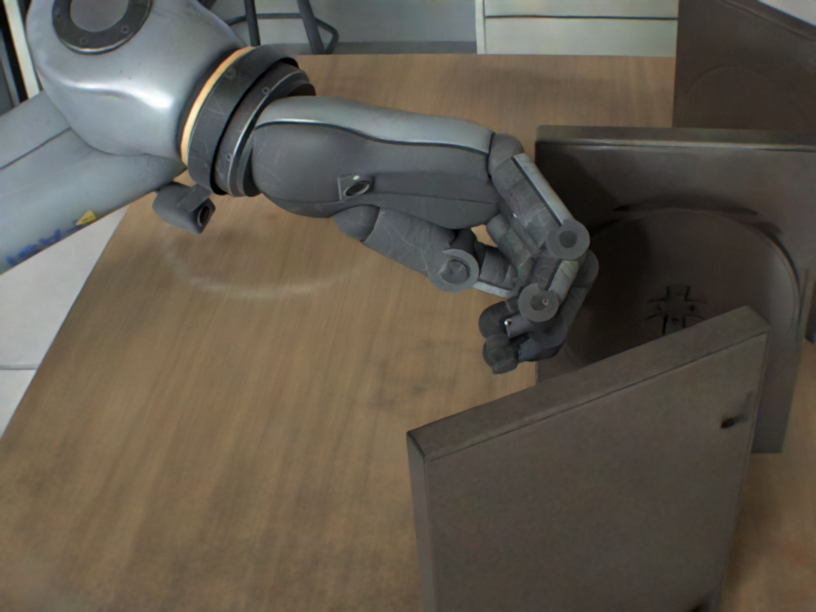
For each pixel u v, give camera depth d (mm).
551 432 362
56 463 621
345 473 602
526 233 458
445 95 935
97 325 720
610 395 365
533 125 885
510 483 368
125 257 780
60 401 663
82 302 741
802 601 510
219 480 604
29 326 2013
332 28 2495
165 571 555
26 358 1940
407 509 579
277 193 458
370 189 464
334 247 771
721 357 379
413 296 721
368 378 662
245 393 659
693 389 382
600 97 916
